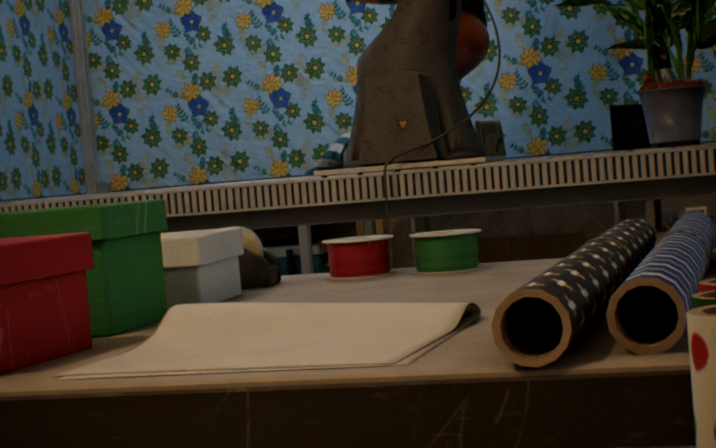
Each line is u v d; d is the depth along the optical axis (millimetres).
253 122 3664
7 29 3376
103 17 3742
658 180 2177
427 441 859
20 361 1032
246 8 3650
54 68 3616
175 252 1387
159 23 3707
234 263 1516
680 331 842
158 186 3736
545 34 3477
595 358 848
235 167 3683
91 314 1210
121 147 3753
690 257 1060
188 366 956
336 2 3594
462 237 1598
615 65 3443
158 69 3716
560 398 834
